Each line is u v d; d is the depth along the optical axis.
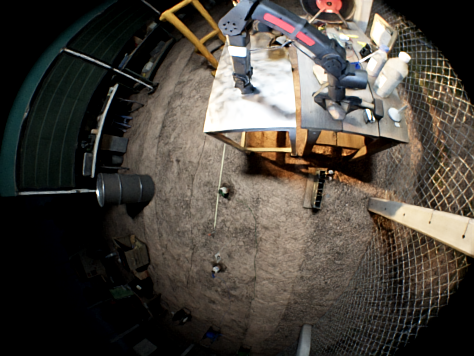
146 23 0.908
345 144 0.691
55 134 0.663
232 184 1.254
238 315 1.250
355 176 0.861
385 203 0.581
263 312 1.120
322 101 0.359
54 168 0.745
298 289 0.997
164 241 1.677
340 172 0.911
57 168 0.790
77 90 0.711
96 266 2.349
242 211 1.221
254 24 0.268
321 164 0.970
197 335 1.700
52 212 13.842
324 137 0.742
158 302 2.100
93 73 0.784
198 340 1.737
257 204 1.169
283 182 1.085
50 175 0.693
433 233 0.170
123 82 3.078
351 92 0.368
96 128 1.392
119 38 0.725
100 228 3.519
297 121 1.029
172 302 1.820
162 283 1.849
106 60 0.825
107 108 1.322
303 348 0.522
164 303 1.975
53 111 0.518
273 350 0.997
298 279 1.007
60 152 0.796
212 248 1.354
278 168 1.101
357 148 0.661
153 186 1.707
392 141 0.335
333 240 0.917
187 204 1.469
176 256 1.596
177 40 1.803
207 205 1.364
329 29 0.326
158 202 1.686
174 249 1.600
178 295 1.695
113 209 2.541
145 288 1.871
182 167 1.496
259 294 1.148
